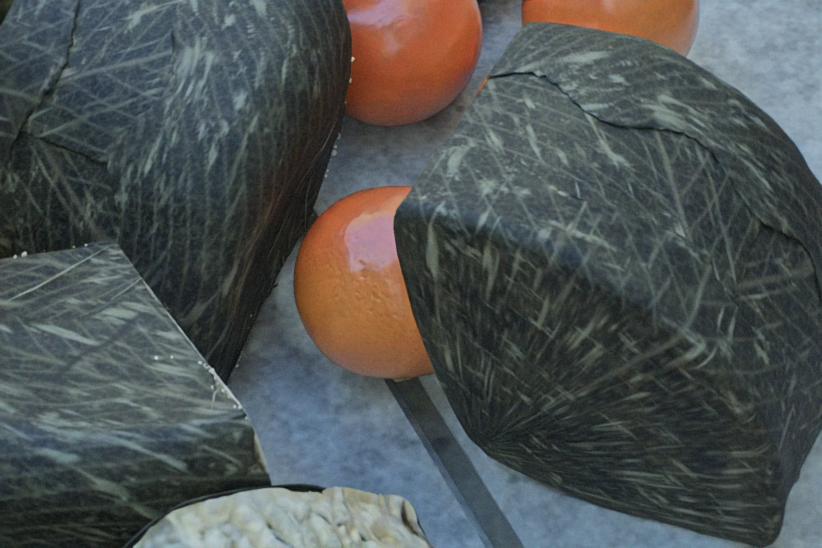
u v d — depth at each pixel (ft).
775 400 1.592
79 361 1.490
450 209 1.541
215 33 1.768
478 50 2.031
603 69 1.656
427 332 1.653
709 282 1.557
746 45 2.167
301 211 1.950
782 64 2.140
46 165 1.773
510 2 2.246
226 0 1.790
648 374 1.568
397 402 1.834
